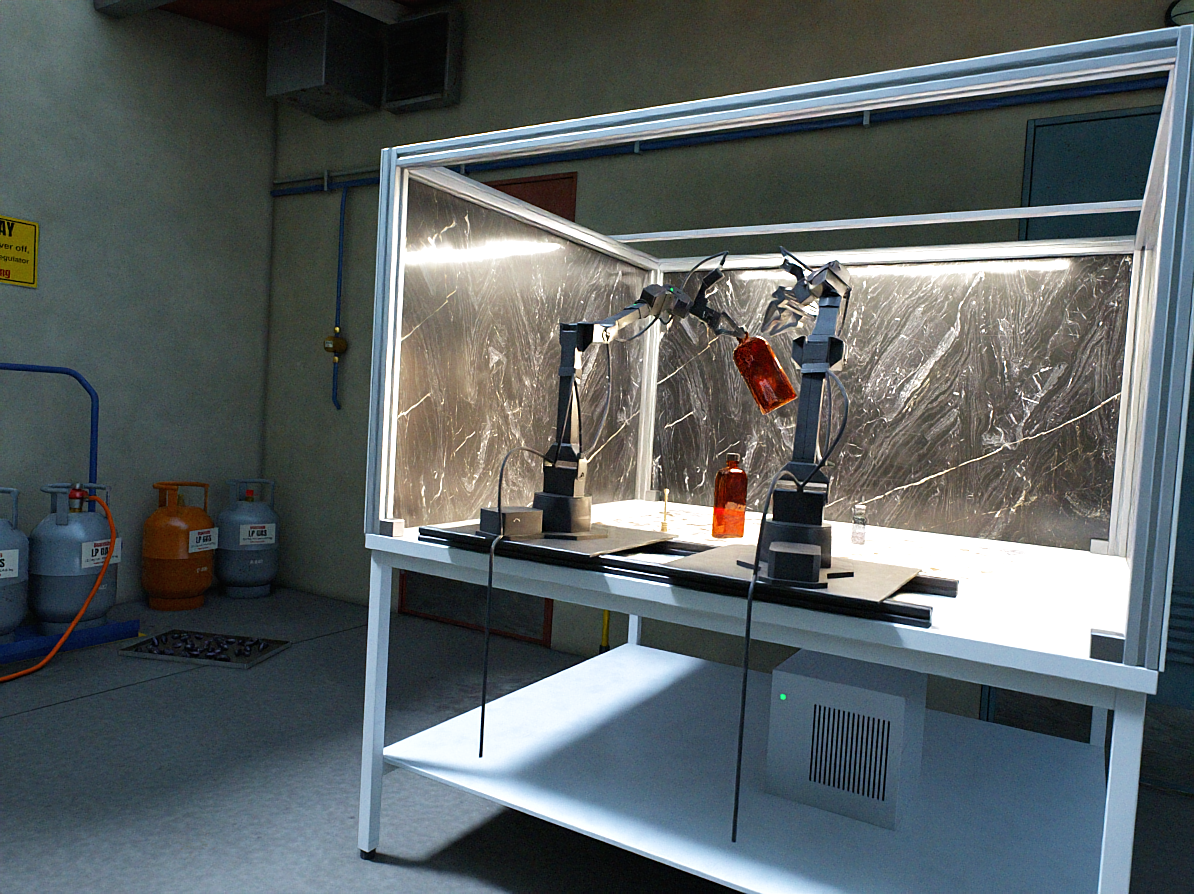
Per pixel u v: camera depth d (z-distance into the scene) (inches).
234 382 171.74
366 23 155.68
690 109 56.13
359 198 163.52
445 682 121.28
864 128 114.41
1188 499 96.37
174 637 133.82
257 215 173.50
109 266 148.35
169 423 160.22
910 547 83.12
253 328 174.67
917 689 69.81
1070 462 89.19
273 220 176.45
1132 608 43.49
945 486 95.62
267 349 177.82
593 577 60.40
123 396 152.21
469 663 130.89
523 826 80.78
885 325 98.87
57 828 75.45
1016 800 72.42
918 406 97.05
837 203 116.37
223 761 91.10
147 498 157.55
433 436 78.78
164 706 105.83
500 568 64.73
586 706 89.34
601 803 67.31
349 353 165.33
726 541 79.77
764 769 75.79
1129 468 85.14
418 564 69.64
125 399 152.56
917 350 97.05
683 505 110.87
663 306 77.62
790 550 53.23
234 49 166.20
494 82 146.48
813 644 52.56
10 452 136.87
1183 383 42.29
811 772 68.88
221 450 170.31
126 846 73.17
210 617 148.61
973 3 107.32
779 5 120.31
